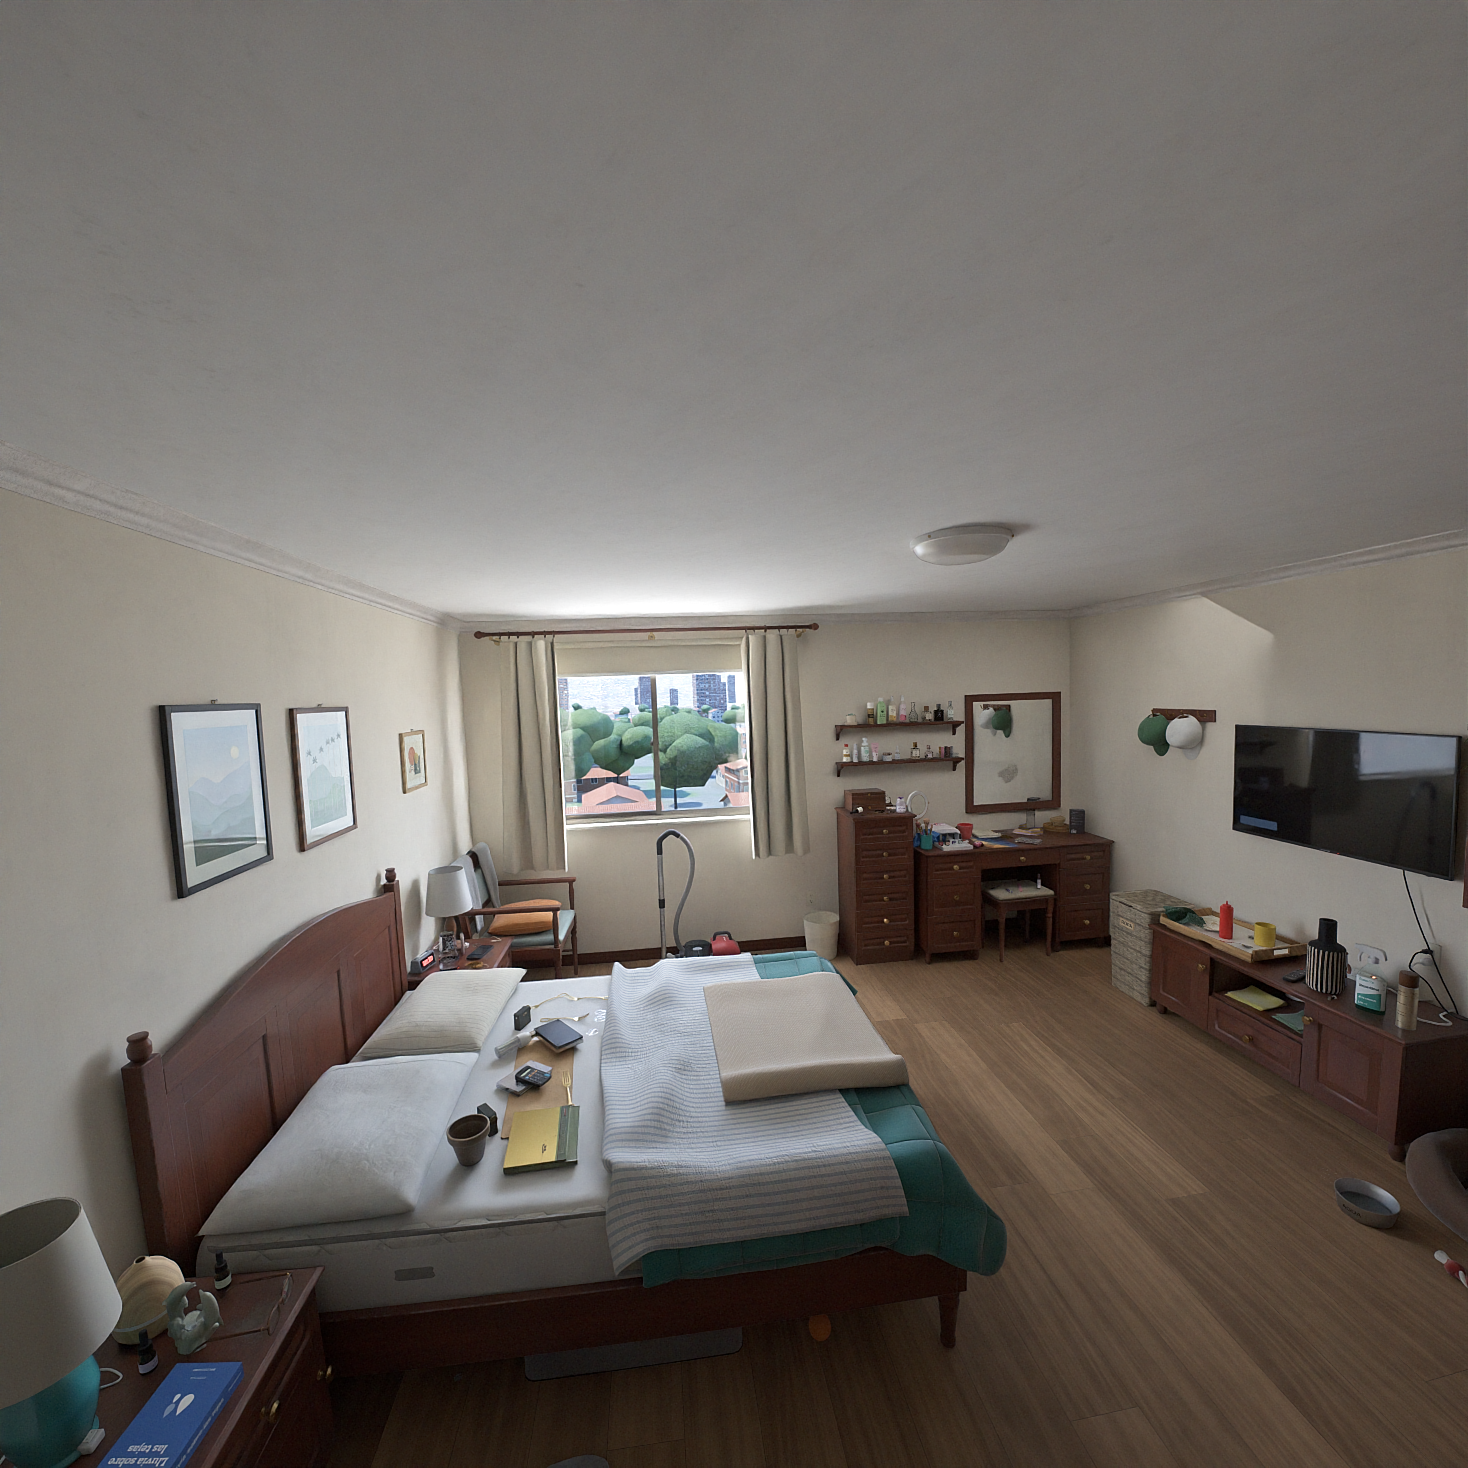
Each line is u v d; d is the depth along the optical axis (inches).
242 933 72.05
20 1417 37.23
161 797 60.88
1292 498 71.12
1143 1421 57.98
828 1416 60.17
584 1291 59.97
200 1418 41.15
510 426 46.58
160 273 27.98
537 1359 63.88
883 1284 63.57
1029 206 26.28
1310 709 113.13
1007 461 57.50
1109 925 168.77
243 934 72.21
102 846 53.80
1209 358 39.30
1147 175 24.59
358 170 23.17
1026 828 177.12
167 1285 48.82
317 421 44.12
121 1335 46.68
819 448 53.18
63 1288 38.30
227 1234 58.48
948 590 135.21
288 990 76.52
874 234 27.85
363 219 25.65
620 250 28.36
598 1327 60.24
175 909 61.95
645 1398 62.42
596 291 31.26
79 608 52.42
